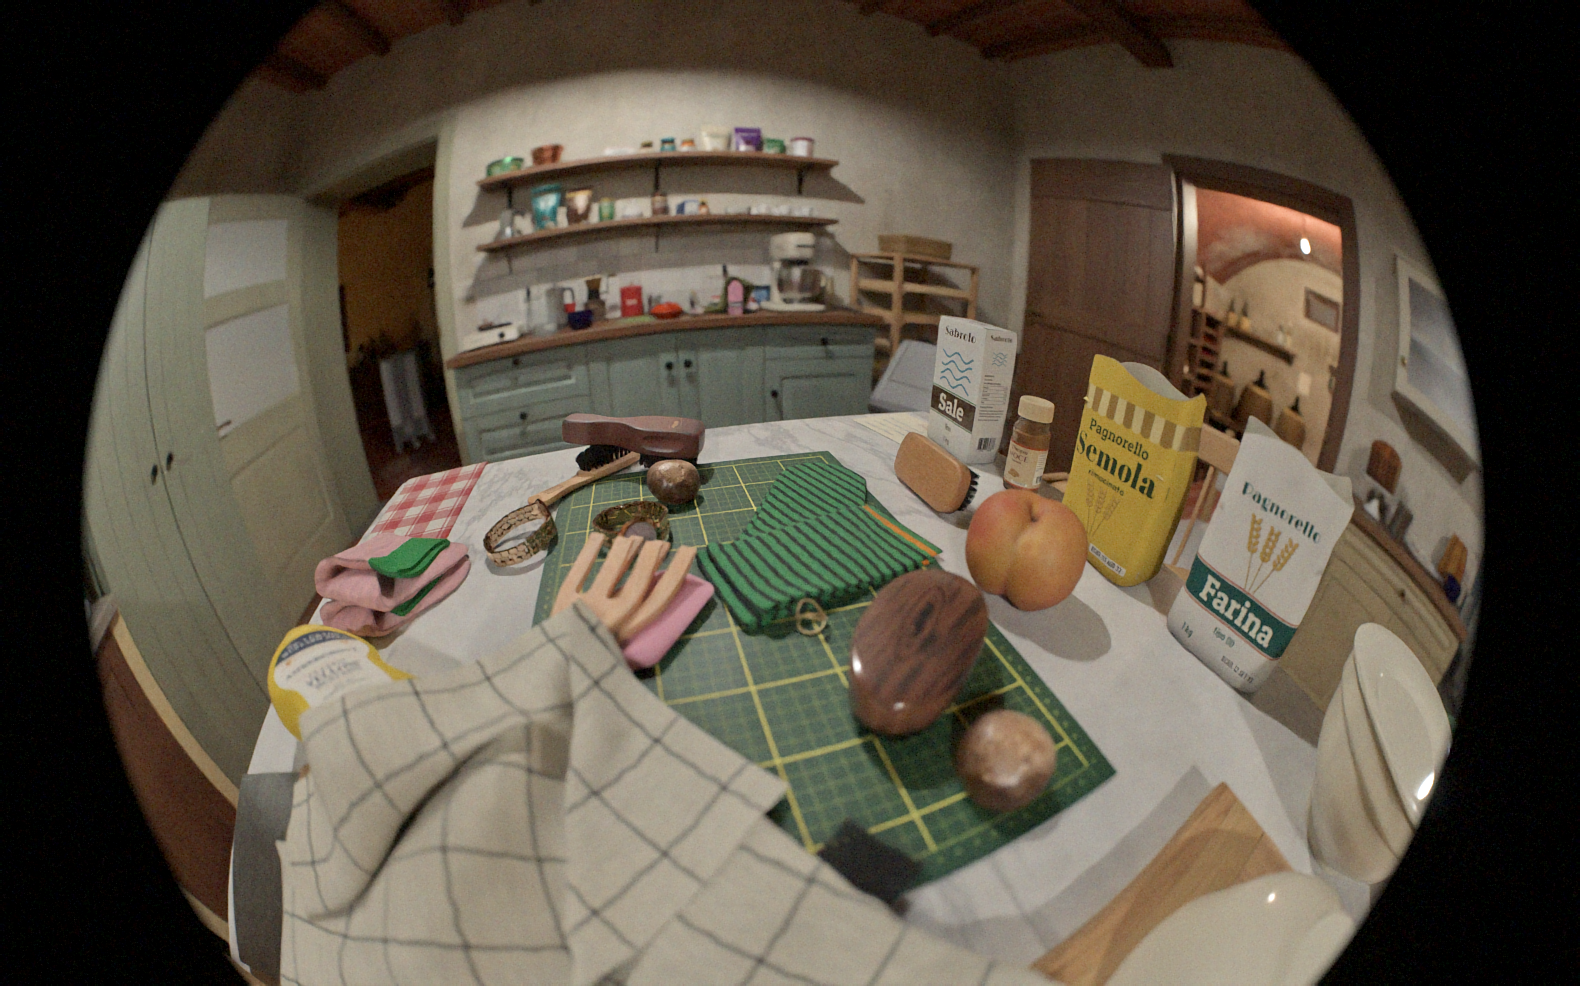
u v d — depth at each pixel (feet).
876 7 4.136
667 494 1.369
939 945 0.383
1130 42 2.266
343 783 0.343
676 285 6.598
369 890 0.298
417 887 0.304
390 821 0.373
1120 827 0.501
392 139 3.285
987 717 0.628
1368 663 0.268
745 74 4.927
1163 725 0.658
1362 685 0.236
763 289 6.770
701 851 0.531
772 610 0.948
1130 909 0.322
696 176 5.776
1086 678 0.804
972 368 1.598
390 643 0.823
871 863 0.525
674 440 1.530
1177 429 0.814
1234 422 9.794
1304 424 6.984
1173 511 0.932
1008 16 3.517
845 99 5.568
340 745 0.371
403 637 0.849
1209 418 11.166
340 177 3.165
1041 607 0.929
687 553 1.016
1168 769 0.568
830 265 7.177
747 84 5.051
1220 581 0.719
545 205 5.001
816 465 1.635
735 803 0.589
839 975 0.374
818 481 1.523
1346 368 2.066
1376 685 0.229
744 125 5.486
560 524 1.307
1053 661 0.857
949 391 1.774
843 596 1.051
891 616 0.791
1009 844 0.528
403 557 0.973
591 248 5.836
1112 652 0.859
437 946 0.252
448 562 1.026
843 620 0.982
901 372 5.013
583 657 0.724
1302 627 2.758
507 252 5.355
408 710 0.493
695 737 0.688
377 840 0.344
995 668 0.845
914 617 0.786
